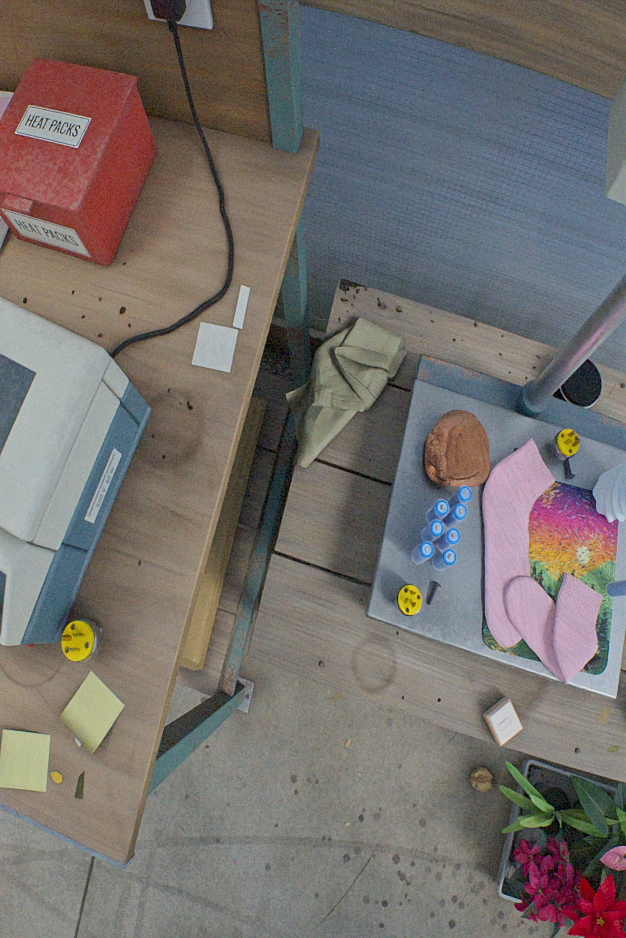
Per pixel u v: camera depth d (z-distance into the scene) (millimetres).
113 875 1305
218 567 1182
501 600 748
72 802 523
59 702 544
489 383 857
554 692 810
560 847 1150
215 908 1291
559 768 1357
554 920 1079
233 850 1321
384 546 774
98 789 526
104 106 570
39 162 555
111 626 560
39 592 482
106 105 570
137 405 561
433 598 759
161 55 596
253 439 1243
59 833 519
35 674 549
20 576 442
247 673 1411
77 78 580
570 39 501
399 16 545
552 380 734
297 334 1068
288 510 869
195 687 1175
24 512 434
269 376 1322
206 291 638
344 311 941
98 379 470
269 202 663
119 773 530
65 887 1296
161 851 1319
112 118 566
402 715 1388
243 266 645
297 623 833
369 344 913
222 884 1304
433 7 523
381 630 830
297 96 612
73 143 559
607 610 752
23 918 1275
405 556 771
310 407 902
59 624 538
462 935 1275
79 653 514
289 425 1319
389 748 1372
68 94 575
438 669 818
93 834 517
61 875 1302
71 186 548
